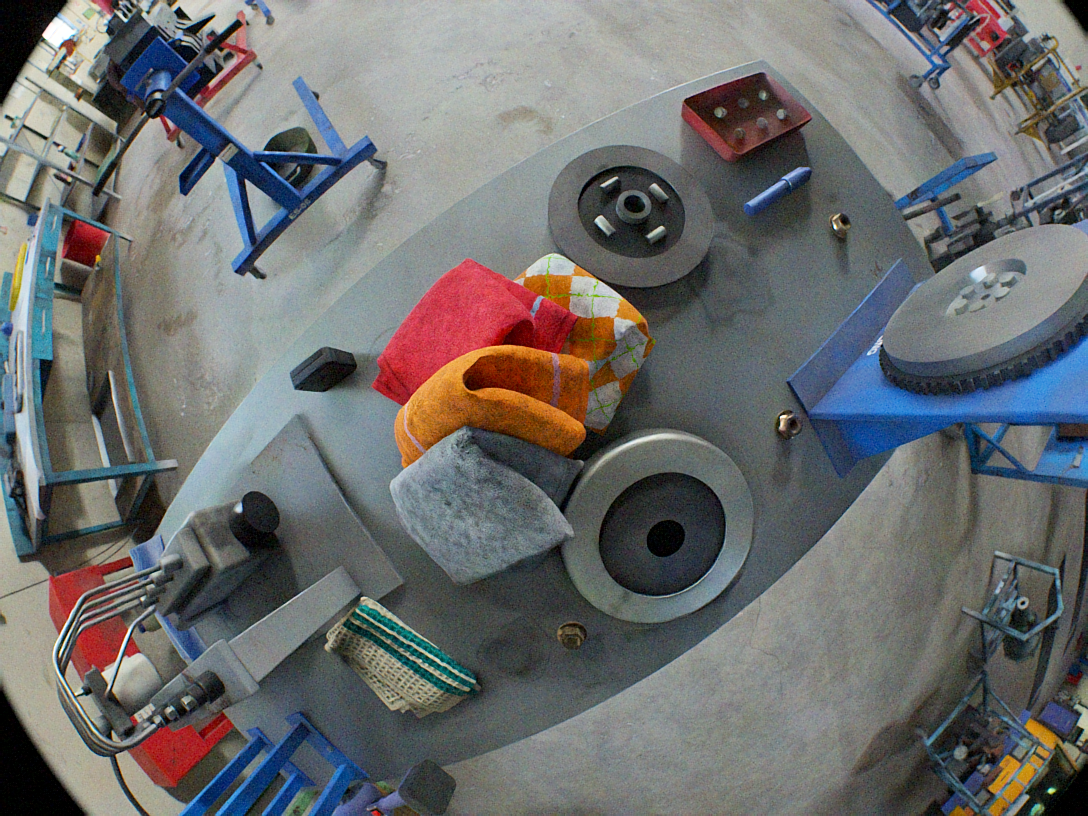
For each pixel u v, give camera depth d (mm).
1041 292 105
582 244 363
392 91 1270
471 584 362
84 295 1033
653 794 1148
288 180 1165
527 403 294
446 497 310
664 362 371
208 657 149
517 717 355
